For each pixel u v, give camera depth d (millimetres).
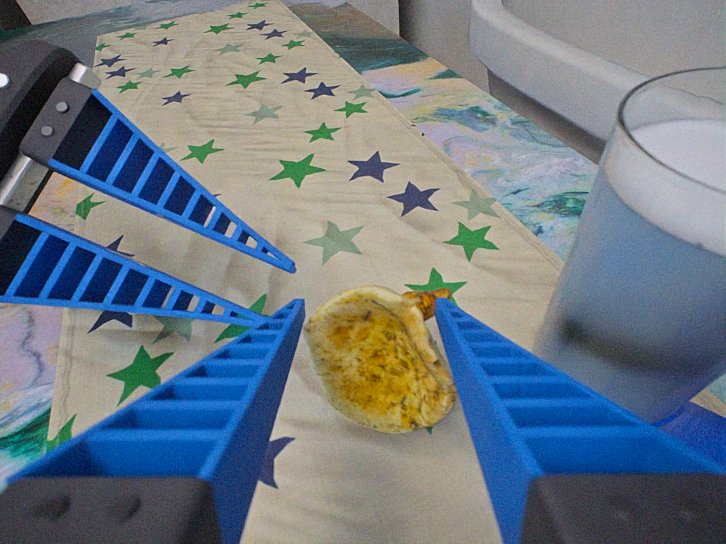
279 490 170
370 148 341
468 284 235
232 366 101
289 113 397
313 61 480
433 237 263
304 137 364
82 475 73
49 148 141
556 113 369
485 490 163
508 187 291
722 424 164
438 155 325
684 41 499
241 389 92
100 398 207
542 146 322
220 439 72
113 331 236
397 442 179
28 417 205
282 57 498
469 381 102
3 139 140
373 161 328
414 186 301
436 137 345
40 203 334
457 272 241
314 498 167
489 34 418
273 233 280
